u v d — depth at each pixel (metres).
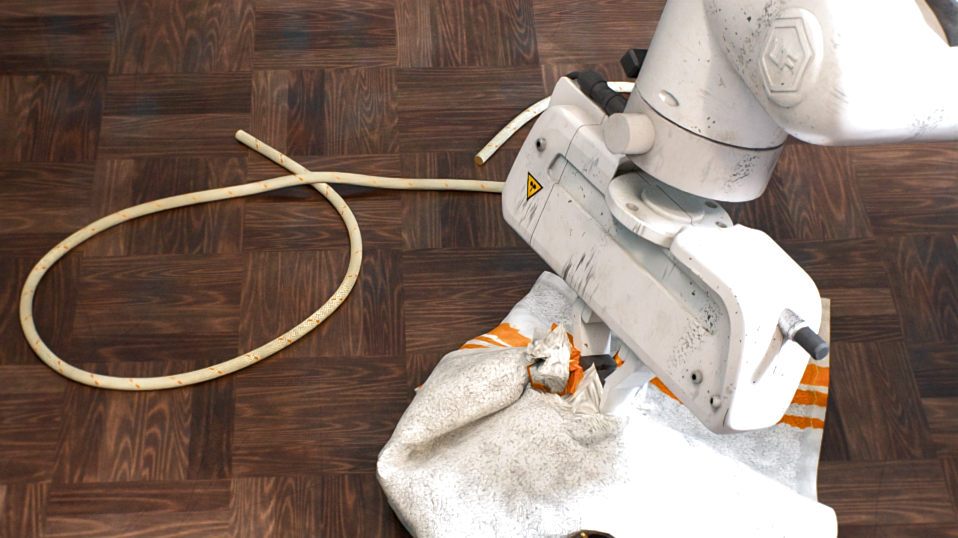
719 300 1.028
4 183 1.362
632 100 1.051
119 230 1.328
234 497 1.161
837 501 1.163
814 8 0.936
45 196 1.353
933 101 0.954
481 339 1.209
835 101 0.928
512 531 1.091
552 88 1.443
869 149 1.396
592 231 1.102
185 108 1.423
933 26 0.947
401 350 1.249
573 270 1.115
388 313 1.273
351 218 1.329
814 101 0.933
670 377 1.060
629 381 1.105
